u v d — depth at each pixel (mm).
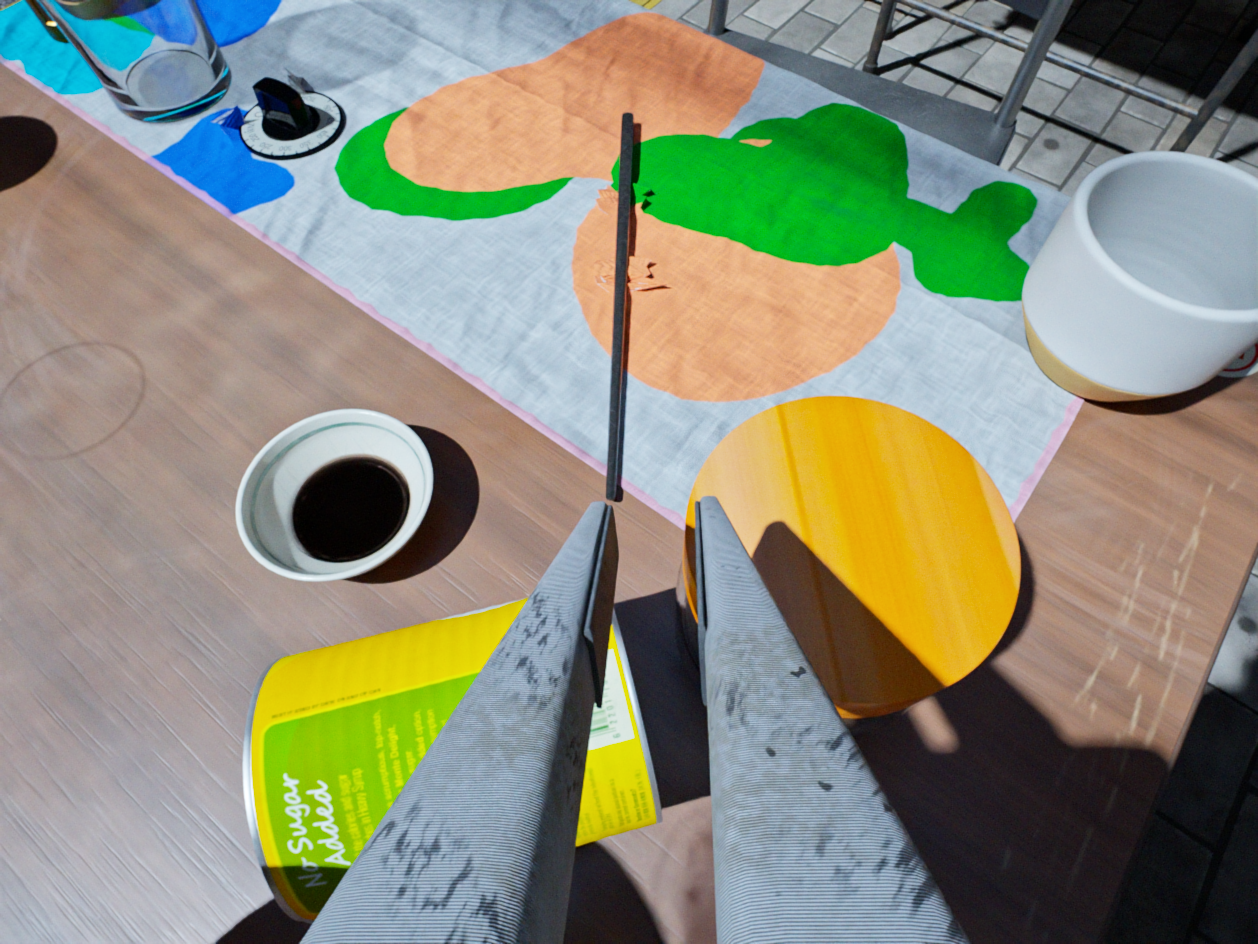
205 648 278
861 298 357
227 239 376
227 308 355
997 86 1628
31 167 401
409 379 336
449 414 327
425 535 300
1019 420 325
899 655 175
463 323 350
